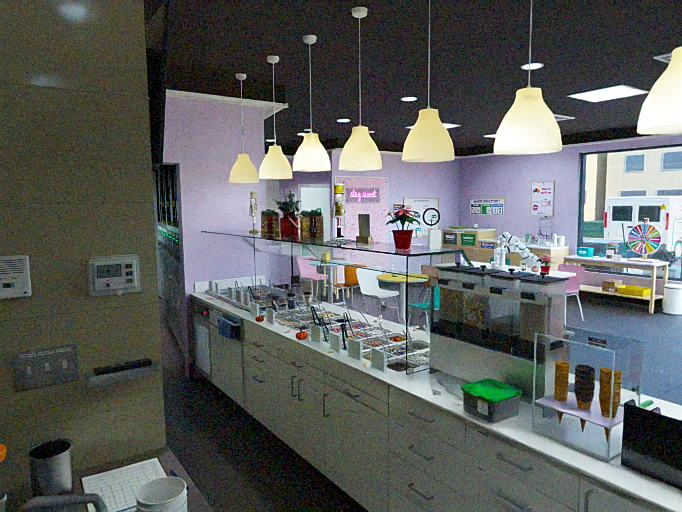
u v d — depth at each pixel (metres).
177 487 1.192
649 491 1.443
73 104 1.453
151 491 1.180
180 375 4.982
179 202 4.721
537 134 2.026
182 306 4.878
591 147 8.661
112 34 1.497
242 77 4.521
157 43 1.754
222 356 4.180
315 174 10.842
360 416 2.596
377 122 7.291
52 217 1.447
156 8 3.002
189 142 4.669
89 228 1.505
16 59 1.366
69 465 1.374
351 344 2.715
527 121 2.044
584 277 8.931
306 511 2.754
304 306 4.113
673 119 1.571
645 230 7.752
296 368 3.148
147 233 1.604
